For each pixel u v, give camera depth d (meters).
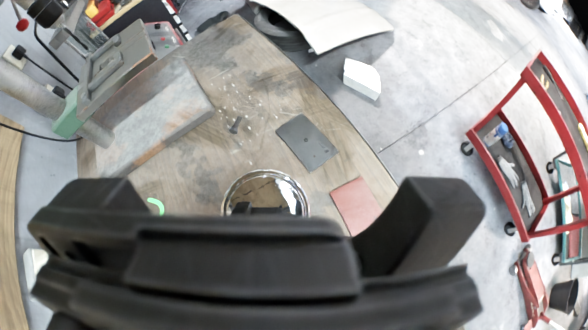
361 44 1.393
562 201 0.428
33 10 0.152
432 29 1.237
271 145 0.389
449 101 1.083
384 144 1.172
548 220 0.569
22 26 0.203
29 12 0.151
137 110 0.474
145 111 0.463
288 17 1.268
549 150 0.630
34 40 0.493
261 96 0.424
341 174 0.341
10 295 0.209
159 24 0.923
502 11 0.929
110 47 0.336
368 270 0.052
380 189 0.316
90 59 0.334
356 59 1.371
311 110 0.385
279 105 0.407
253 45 0.473
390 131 1.178
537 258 0.569
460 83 1.073
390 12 1.401
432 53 1.195
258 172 0.119
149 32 0.902
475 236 0.852
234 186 0.121
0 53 0.322
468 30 1.108
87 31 0.980
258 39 0.475
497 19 0.968
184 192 0.415
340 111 0.372
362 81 1.218
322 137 0.360
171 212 0.412
